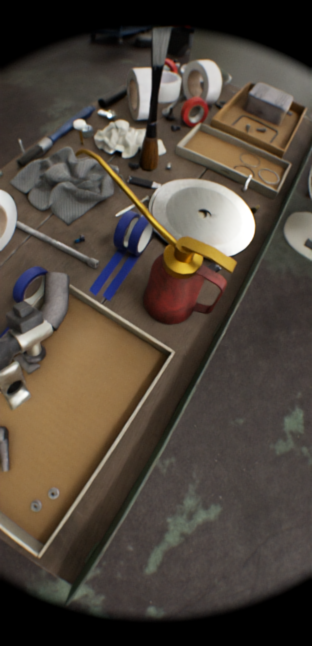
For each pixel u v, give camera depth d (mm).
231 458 843
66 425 337
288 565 722
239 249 460
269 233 468
